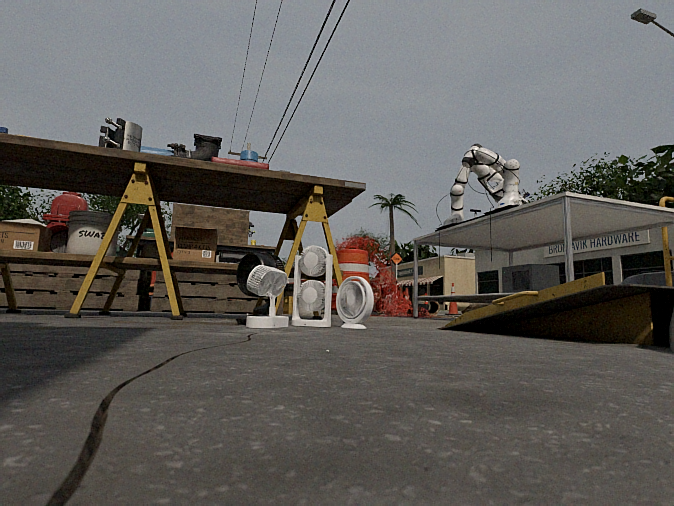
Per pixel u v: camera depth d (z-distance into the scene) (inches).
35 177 88.27
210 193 96.81
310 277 102.04
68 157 75.33
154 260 81.75
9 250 73.98
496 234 148.68
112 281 141.93
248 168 82.56
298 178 85.82
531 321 58.84
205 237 89.02
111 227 74.99
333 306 223.30
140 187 77.32
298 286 67.56
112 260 79.28
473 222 130.73
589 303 49.73
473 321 60.62
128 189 76.59
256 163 84.76
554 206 108.16
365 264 225.72
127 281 143.47
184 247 87.61
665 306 53.93
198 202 105.63
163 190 95.40
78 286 138.37
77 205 160.35
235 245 199.50
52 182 91.52
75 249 80.86
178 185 91.05
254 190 93.26
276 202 103.38
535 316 58.15
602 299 47.52
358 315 62.49
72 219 82.01
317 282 65.18
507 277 137.08
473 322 61.61
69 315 70.75
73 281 138.07
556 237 151.12
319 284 65.11
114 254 86.08
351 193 93.44
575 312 52.08
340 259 225.59
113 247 85.36
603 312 48.48
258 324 55.29
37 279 134.76
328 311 64.04
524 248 174.70
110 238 74.71
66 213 158.58
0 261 82.91
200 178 85.57
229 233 199.27
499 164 122.00
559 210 112.13
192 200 103.78
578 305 50.79
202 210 196.42
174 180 87.63
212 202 105.21
